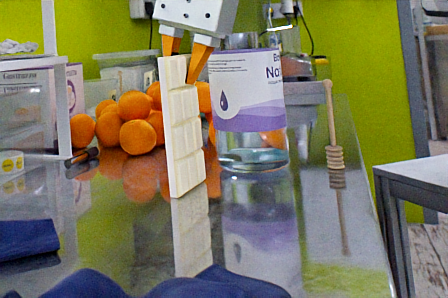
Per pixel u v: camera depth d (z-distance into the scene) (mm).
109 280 325
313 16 2725
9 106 895
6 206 565
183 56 600
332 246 398
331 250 391
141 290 350
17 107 889
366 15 2618
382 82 2570
